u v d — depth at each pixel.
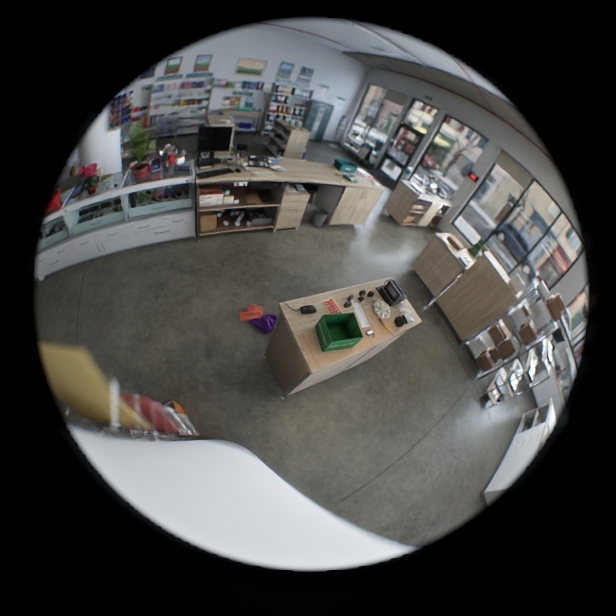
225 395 1.823
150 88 3.129
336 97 6.268
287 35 3.360
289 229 3.496
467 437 2.171
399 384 2.436
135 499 0.051
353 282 3.217
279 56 4.115
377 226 4.502
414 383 2.501
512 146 2.862
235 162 2.522
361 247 3.818
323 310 1.537
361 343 1.468
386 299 1.759
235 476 0.254
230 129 2.104
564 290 2.624
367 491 1.566
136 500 0.050
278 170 2.645
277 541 0.073
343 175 3.165
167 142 4.577
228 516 0.092
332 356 1.346
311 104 5.934
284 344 1.575
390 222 4.856
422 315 3.292
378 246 4.026
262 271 2.818
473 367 2.993
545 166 2.242
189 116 4.796
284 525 0.110
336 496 1.487
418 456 1.906
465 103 3.354
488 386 2.848
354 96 6.398
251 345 2.203
